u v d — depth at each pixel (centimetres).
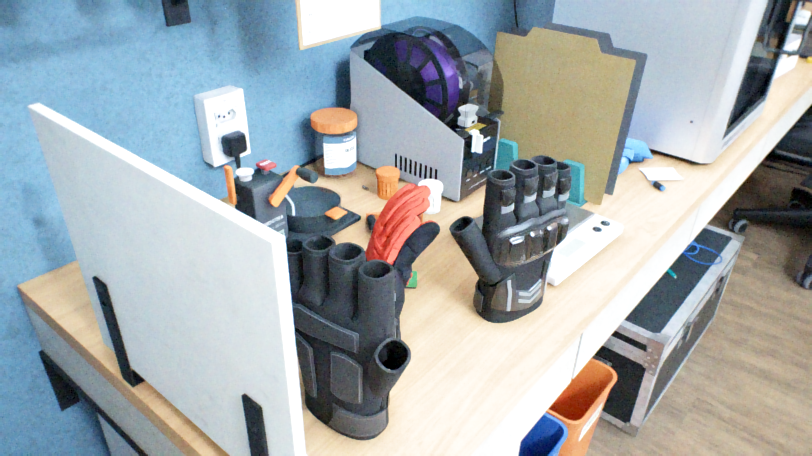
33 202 87.4
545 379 84.4
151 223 51.7
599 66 102.0
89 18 84.4
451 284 91.6
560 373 89.1
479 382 75.1
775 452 163.0
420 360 78.0
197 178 106.9
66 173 60.0
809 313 211.6
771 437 167.0
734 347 196.4
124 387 74.5
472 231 76.4
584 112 106.6
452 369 76.8
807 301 217.1
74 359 85.1
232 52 103.3
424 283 91.7
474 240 76.8
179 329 57.3
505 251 77.2
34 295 87.7
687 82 121.1
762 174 300.3
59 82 84.4
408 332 82.4
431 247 99.9
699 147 124.4
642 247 101.1
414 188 71.7
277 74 112.1
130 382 73.1
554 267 92.0
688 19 116.6
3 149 82.1
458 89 111.9
